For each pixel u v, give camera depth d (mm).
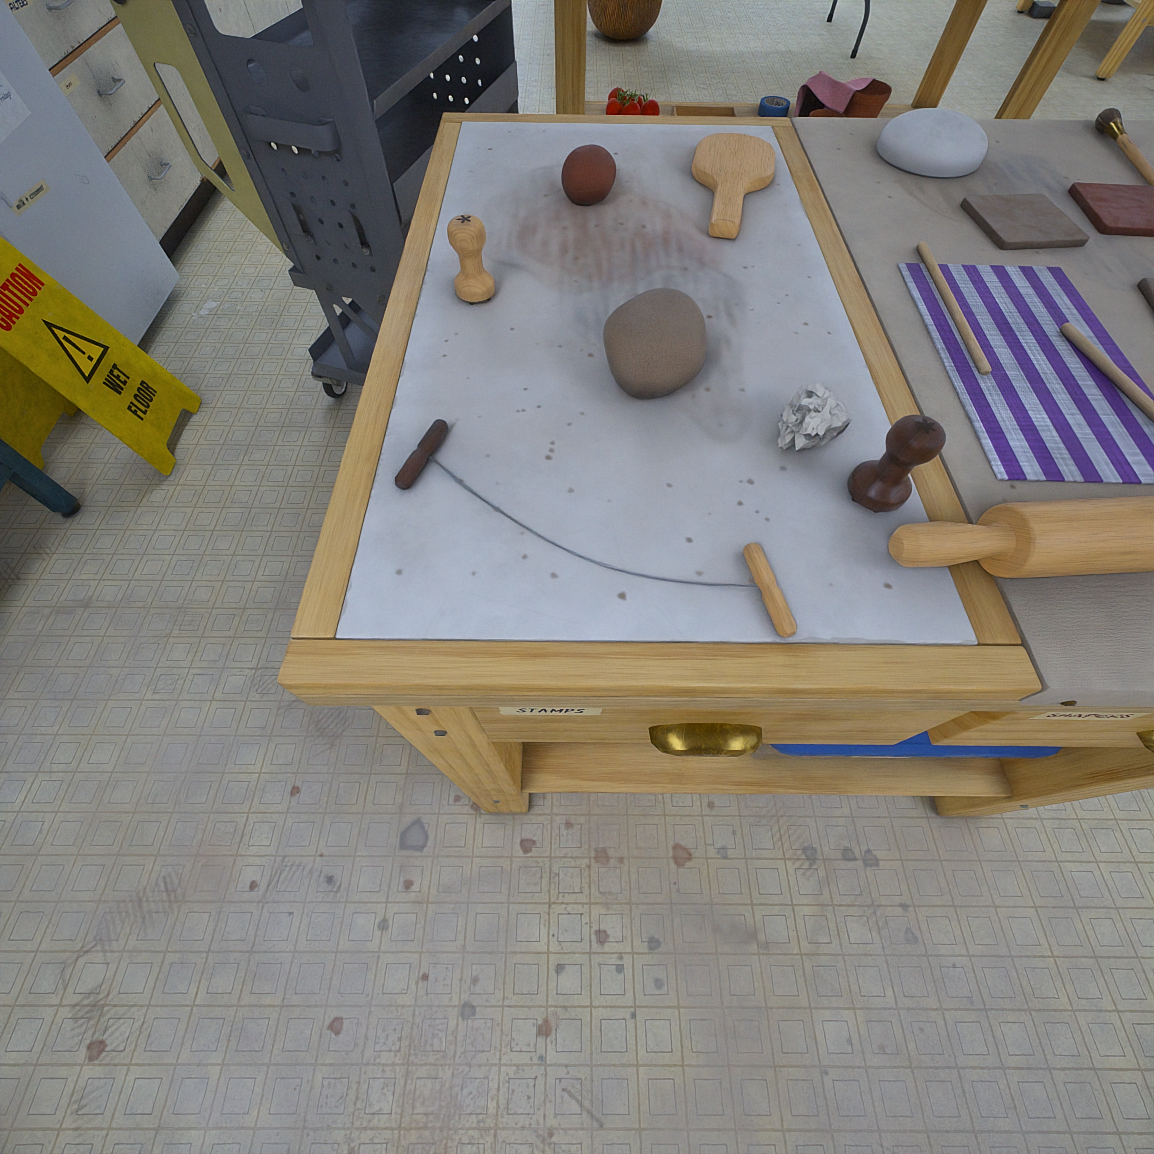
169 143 1851
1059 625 350
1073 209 613
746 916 962
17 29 1299
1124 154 682
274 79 927
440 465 408
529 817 1040
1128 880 998
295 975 914
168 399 1489
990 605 358
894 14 3367
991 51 3068
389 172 1270
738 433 434
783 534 384
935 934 952
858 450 426
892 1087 850
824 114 1854
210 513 1396
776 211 606
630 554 375
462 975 916
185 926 947
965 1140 821
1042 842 1028
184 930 944
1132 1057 872
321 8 820
